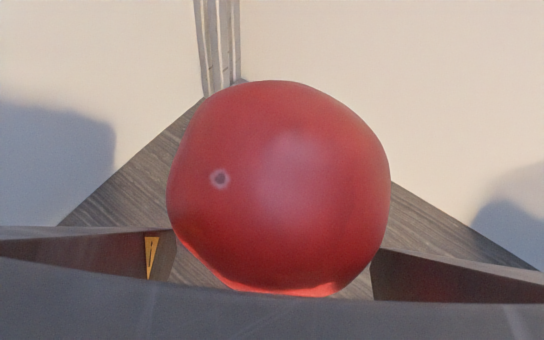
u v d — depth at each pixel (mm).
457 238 349
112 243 73
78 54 266
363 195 93
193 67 389
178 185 97
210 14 333
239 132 91
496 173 297
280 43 350
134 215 347
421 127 316
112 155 356
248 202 87
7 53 219
